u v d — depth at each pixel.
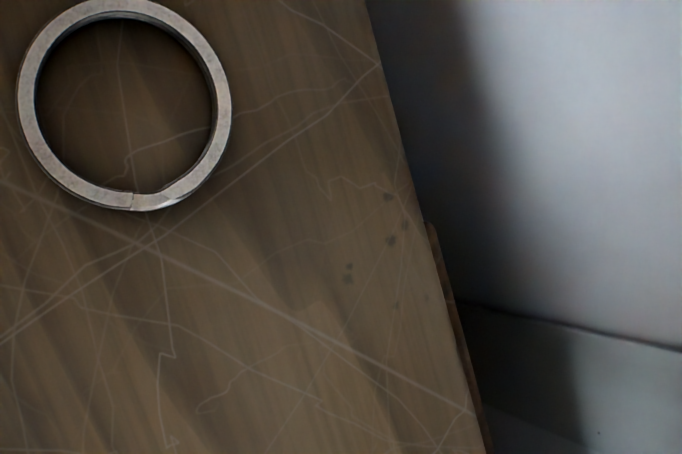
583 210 0.157
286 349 0.102
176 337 0.093
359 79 0.106
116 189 0.088
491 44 0.166
